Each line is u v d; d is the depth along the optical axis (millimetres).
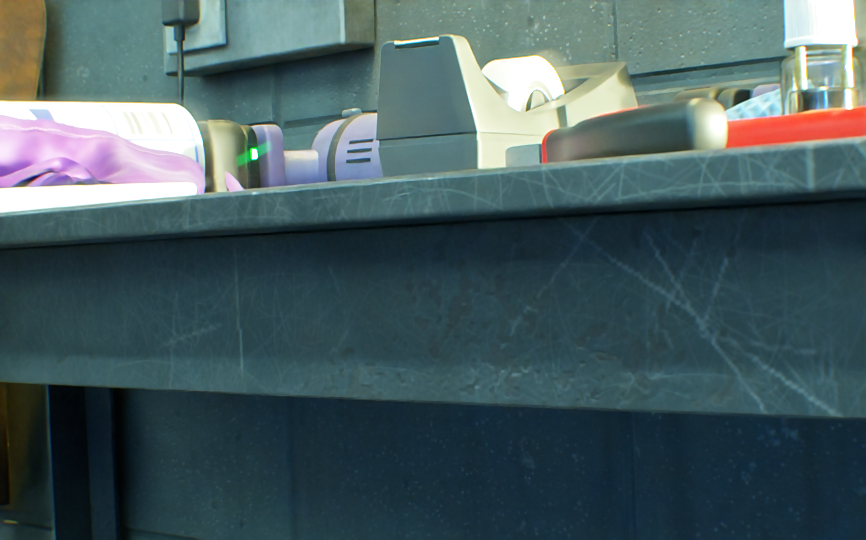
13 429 1994
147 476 1808
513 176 447
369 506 1568
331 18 1522
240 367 602
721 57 1282
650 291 475
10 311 708
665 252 471
